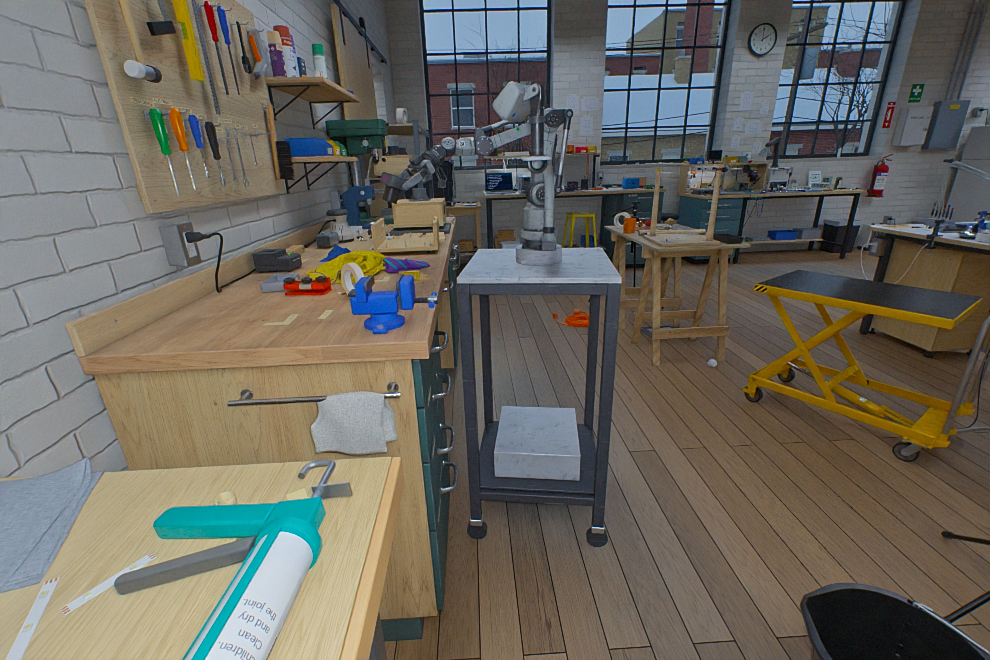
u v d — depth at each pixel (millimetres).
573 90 5262
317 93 2099
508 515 1673
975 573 1383
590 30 5058
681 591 1358
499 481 1522
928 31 5214
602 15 5013
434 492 1106
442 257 1709
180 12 1206
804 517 1617
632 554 1491
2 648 340
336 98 2270
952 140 5553
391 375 950
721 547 1506
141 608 367
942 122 5474
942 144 5564
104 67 997
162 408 953
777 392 2467
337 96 2208
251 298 1248
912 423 2019
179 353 891
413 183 1190
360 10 3659
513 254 1529
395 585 1158
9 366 786
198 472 532
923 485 1751
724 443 2047
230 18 1527
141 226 1117
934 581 1362
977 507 1636
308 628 347
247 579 326
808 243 6035
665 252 2758
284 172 1833
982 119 5581
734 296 4156
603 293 1208
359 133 2567
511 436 1592
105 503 487
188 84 1278
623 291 3393
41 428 838
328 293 1272
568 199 5693
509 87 932
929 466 1854
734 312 3736
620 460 1956
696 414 2284
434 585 1170
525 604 1335
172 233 1182
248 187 1598
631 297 4231
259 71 1644
